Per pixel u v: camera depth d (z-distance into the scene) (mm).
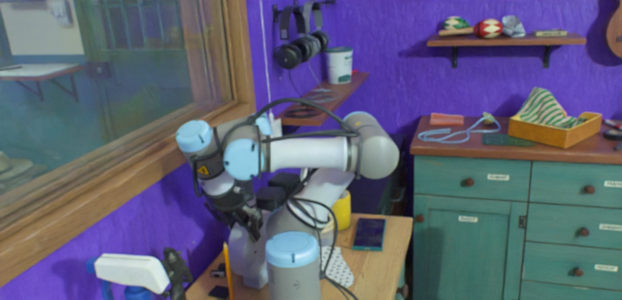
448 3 2103
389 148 818
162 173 1024
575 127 1769
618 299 1866
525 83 2122
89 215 832
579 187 1771
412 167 2390
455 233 1972
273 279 847
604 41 1939
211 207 989
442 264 2033
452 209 1933
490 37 1944
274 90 1610
